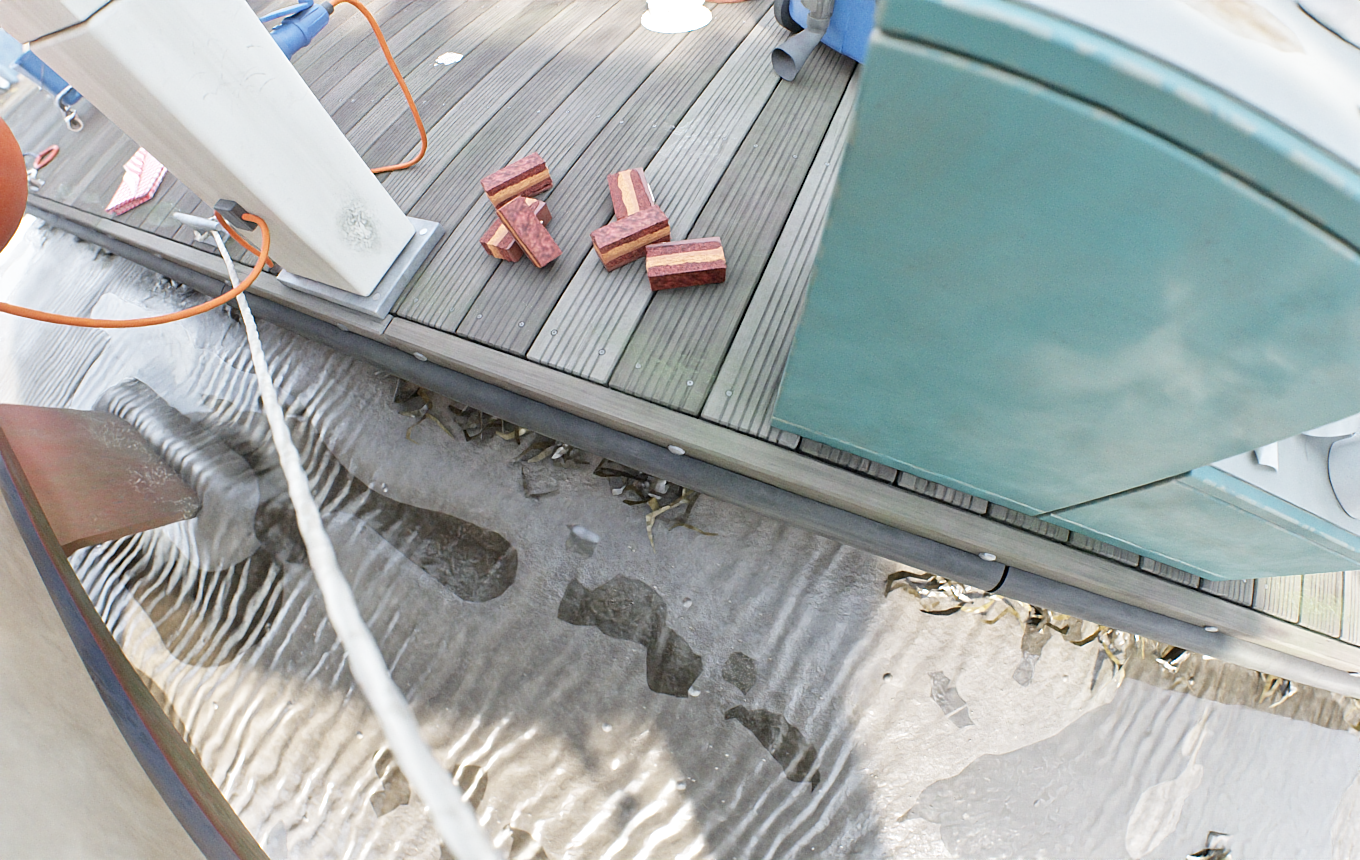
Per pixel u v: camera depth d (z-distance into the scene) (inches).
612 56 41.35
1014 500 24.32
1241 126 4.95
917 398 18.52
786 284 31.17
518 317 31.16
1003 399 16.01
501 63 42.24
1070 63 5.70
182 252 36.81
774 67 38.65
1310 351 7.51
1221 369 9.65
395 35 47.61
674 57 40.78
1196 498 15.79
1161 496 17.01
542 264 30.27
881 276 12.93
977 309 12.47
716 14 43.86
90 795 7.57
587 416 30.49
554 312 31.14
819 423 24.84
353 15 52.40
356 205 26.47
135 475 57.55
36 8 8.34
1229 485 14.30
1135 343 10.62
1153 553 23.15
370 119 40.75
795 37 35.56
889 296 13.60
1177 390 11.25
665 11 41.04
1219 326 8.61
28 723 7.33
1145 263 8.40
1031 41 5.70
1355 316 6.13
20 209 14.52
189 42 12.82
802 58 35.94
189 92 13.98
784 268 31.60
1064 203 8.23
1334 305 6.28
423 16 48.92
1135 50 5.38
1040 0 5.56
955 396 17.21
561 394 29.22
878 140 8.91
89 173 47.35
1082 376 12.90
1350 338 6.57
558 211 34.13
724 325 30.30
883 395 19.42
